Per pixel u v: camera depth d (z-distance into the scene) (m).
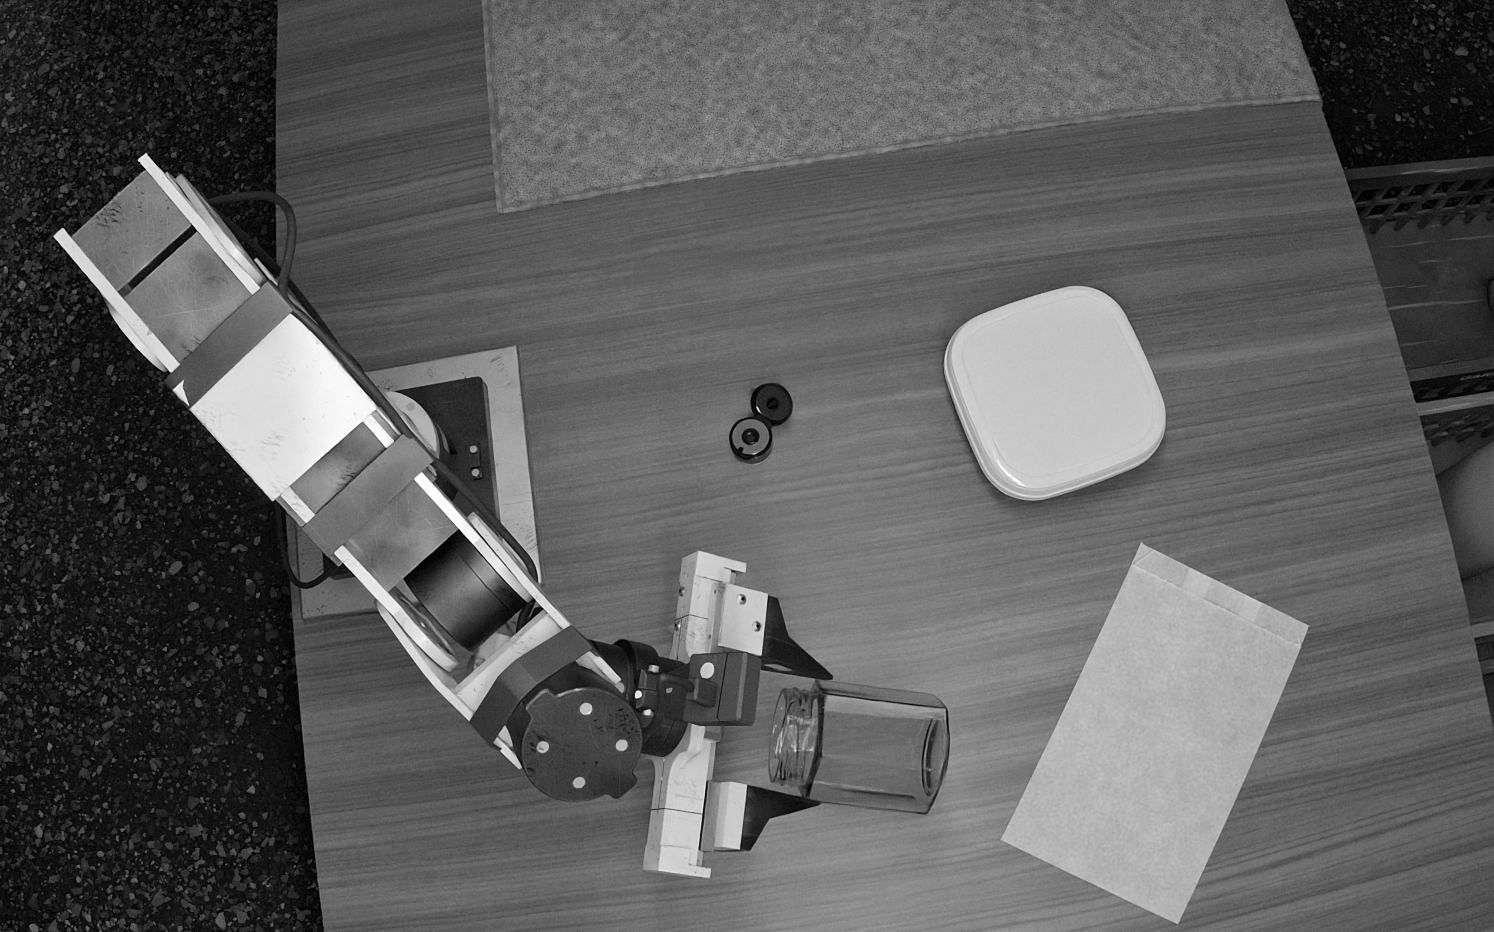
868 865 0.940
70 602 1.945
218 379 0.606
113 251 0.584
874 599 0.989
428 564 0.666
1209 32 1.090
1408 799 0.920
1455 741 0.928
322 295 1.084
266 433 0.620
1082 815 0.936
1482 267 1.391
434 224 1.093
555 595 1.006
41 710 1.905
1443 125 1.999
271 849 1.826
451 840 0.964
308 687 1.000
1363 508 0.979
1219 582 0.973
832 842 0.946
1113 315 0.962
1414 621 0.954
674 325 1.055
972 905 0.927
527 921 0.945
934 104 1.086
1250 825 0.926
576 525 1.019
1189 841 0.925
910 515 1.003
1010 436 0.942
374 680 0.998
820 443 1.022
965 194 1.067
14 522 1.985
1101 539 0.988
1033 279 1.045
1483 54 2.029
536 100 1.113
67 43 2.220
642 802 0.962
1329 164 1.055
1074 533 0.991
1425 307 1.383
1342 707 0.942
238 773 1.862
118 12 2.235
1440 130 1.996
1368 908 0.902
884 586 0.991
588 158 1.094
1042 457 0.937
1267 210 1.048
